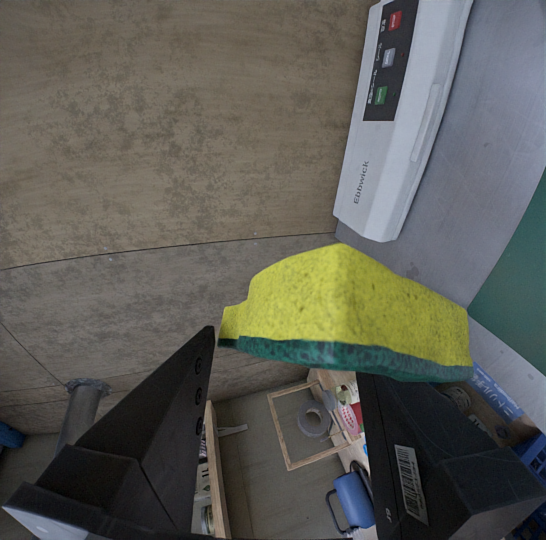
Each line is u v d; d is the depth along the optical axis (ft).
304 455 2.768
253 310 0.184
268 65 1.058
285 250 1.890
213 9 0.818
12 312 1.397
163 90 0.991
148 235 1.443
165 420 0.208
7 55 0.631
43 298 1.436
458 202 0.866
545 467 1.427
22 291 1.341
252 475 2.544
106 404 2.499
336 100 1.268
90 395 2.079
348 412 2.236
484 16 0.531
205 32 0.880
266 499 2.336
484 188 0.751
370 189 1.108
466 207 0.836
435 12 0.561
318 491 2.423
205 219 1.505
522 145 0.584
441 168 0.911
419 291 0.169
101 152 1.065
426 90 0.737
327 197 1.692
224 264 1.785
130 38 0.791
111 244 1.393
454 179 0.863
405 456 0.200
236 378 3.000
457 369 0.174
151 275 1.635
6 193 0.969
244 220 1.602
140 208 1.321
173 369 0.277
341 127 1.385
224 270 1.822
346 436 2.228
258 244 1.768
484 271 0.804
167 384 0.251
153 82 0.954
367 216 1.165
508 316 0.723
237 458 2.696
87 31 0.694
